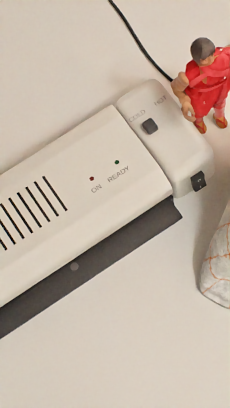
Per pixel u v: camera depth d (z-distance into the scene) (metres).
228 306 1.054
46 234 1.033
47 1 1.212
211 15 1.182
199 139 1.055
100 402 1.035
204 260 1.055
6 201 1.051
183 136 1.057
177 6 1.191
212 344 1.045
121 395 1.036
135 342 1.054
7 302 1.040
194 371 1.037
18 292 1.035
